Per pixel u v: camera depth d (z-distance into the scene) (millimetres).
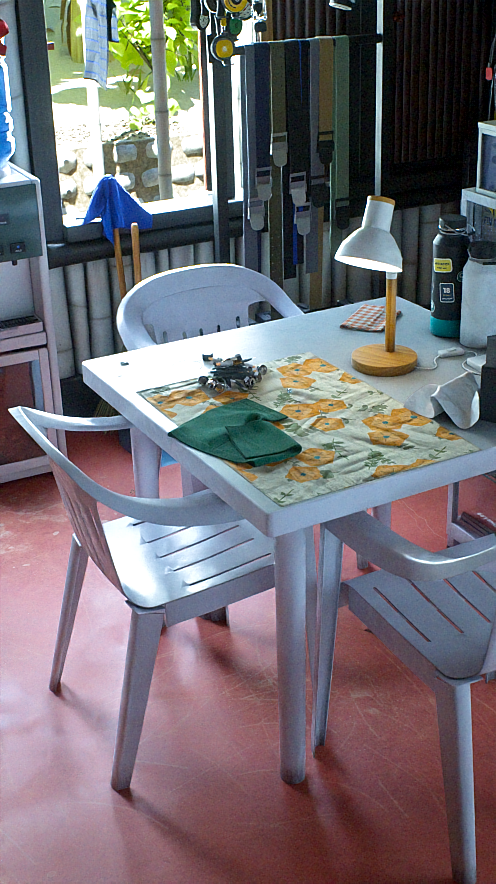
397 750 2617
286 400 2582
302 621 2362
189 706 2783
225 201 3922
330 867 2307
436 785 2510
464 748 2191
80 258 4030
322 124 3973
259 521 2157
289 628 2356
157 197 6333
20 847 2380
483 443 2359
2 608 3189
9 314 3719
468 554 2541
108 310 4218
